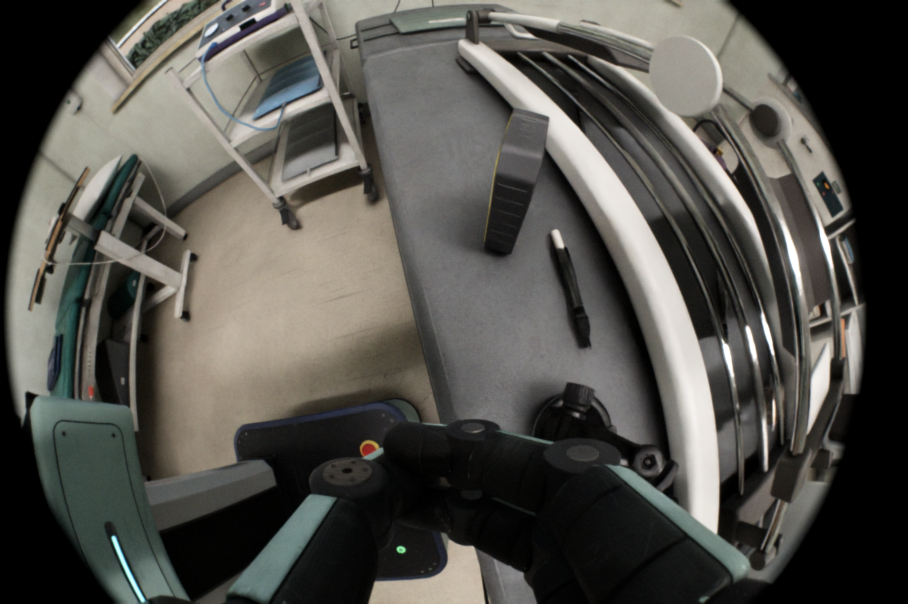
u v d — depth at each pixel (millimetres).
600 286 227
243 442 554
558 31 167
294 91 572
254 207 1123
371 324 888
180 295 926
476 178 273
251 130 573
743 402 168
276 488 494
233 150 602
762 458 113
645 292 177
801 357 55
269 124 581
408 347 856
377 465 82
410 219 266
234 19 279
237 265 1029
